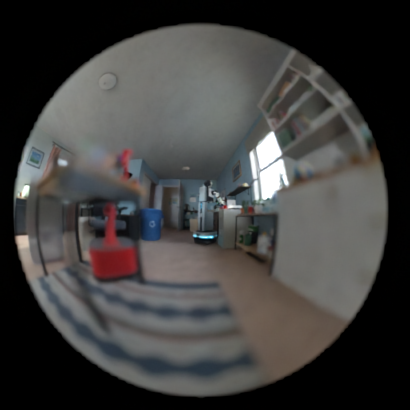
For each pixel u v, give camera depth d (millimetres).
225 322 343
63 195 295
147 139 2066
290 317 234
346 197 166
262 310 379
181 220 4956
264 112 827
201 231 2262
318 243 342
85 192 352
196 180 5153
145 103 1037
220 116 1492
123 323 228
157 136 2022
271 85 441
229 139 2182
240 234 1864
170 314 397
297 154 698
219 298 565
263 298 487
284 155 782
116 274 586
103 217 1259
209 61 389
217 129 1873
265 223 1511
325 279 213
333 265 195
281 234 685
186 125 1762
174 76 627
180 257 1394
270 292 529
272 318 288
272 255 807
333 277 165
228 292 632
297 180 560
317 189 362
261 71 377
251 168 1884
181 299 550
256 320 314
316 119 329
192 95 1027
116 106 857
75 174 165
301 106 319
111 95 577
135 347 116
